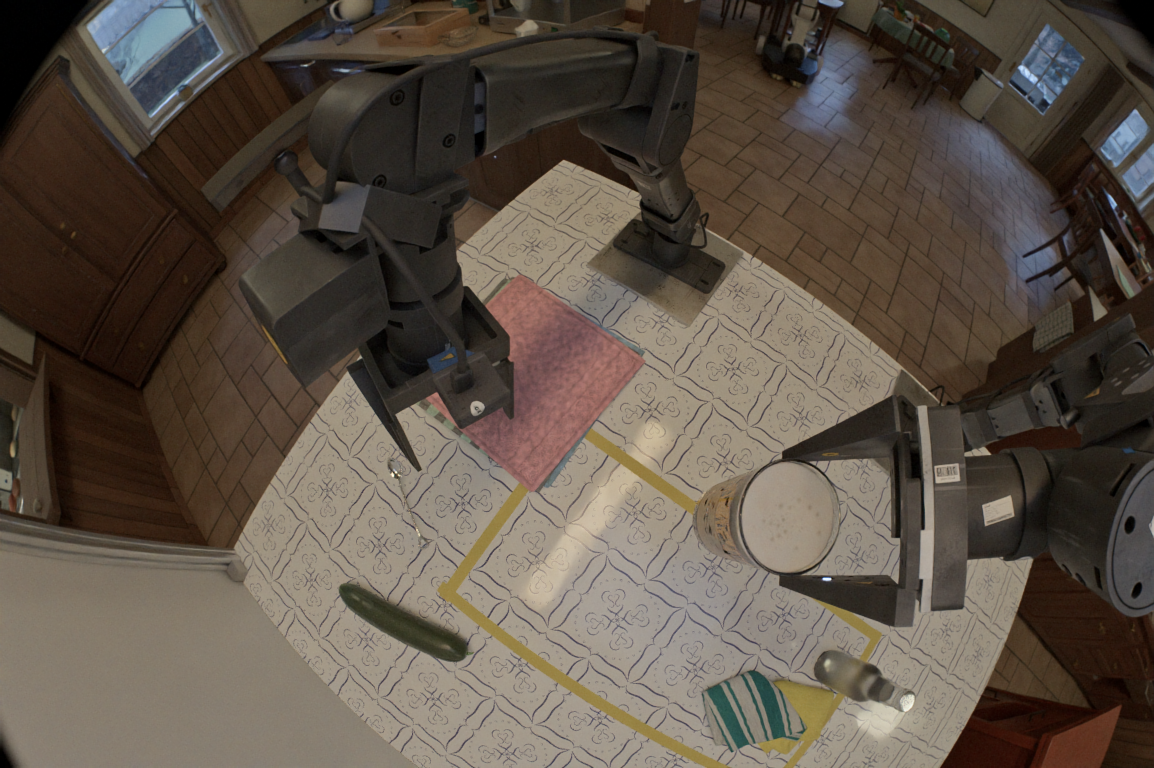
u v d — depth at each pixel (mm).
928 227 1864
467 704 494
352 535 551
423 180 164
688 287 650
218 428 1477
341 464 578
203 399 1515
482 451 575
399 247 183
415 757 466
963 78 2398
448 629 522
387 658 506
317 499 563
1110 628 658
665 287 649
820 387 621
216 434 1469
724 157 1899
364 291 173
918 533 150
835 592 193
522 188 1380
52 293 598
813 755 471
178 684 242
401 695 492
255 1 785
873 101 2287
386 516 560
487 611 531
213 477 1416
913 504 154
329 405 602
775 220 1781
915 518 152
